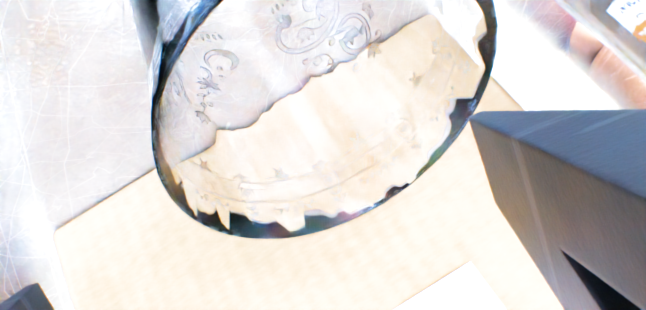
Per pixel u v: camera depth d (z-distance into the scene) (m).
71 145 0.333
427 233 0.297
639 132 0.053
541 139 0.061
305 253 0.308
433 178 0.310
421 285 0.285
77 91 0.317
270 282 0.305
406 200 0.308
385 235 0.302
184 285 0.317
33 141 0.323
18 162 0.326
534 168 0.062
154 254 0.331
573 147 0.056
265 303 0.301
